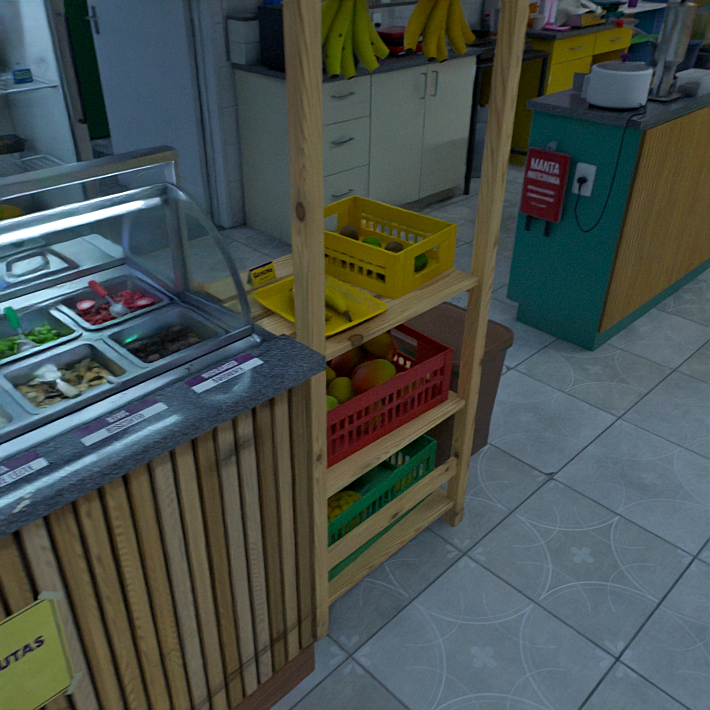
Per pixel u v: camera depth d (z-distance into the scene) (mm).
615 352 2953
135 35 3950
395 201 4141
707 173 3049
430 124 4103
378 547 1888
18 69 2508
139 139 4340
